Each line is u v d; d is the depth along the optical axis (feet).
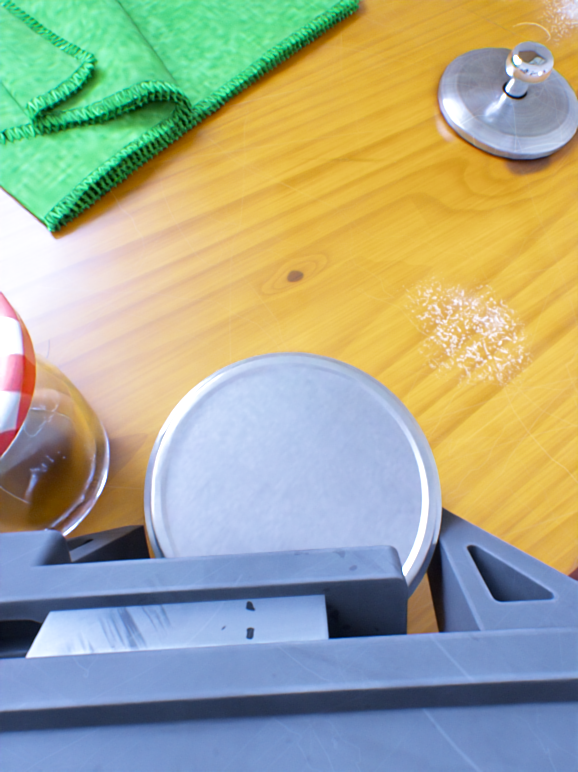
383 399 0.431
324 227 0.722
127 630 0.240
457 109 0.800
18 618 0.255
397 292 0.695
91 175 0.684
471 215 0.754
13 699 0.203
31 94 0.693
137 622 0.244
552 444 0.637
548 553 0.588
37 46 0.731
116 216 0.696
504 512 0.600
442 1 0.920
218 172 0.739
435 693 0.199
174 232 0.696
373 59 0.852
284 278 0.686
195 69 0.791
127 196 0.710
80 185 0.681
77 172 0.689
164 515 0.382
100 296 0.651
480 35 0.897
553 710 0.198
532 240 0.748
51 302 0.642
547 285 0.722
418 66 0.856
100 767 0.190
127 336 0.635
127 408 0.603
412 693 0.199
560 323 0.701
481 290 0.709
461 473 0.612
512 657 0.206
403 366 0.656
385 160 0.776
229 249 0.694
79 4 0.740
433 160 0.785
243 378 0.428
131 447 0.587
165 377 0.621
